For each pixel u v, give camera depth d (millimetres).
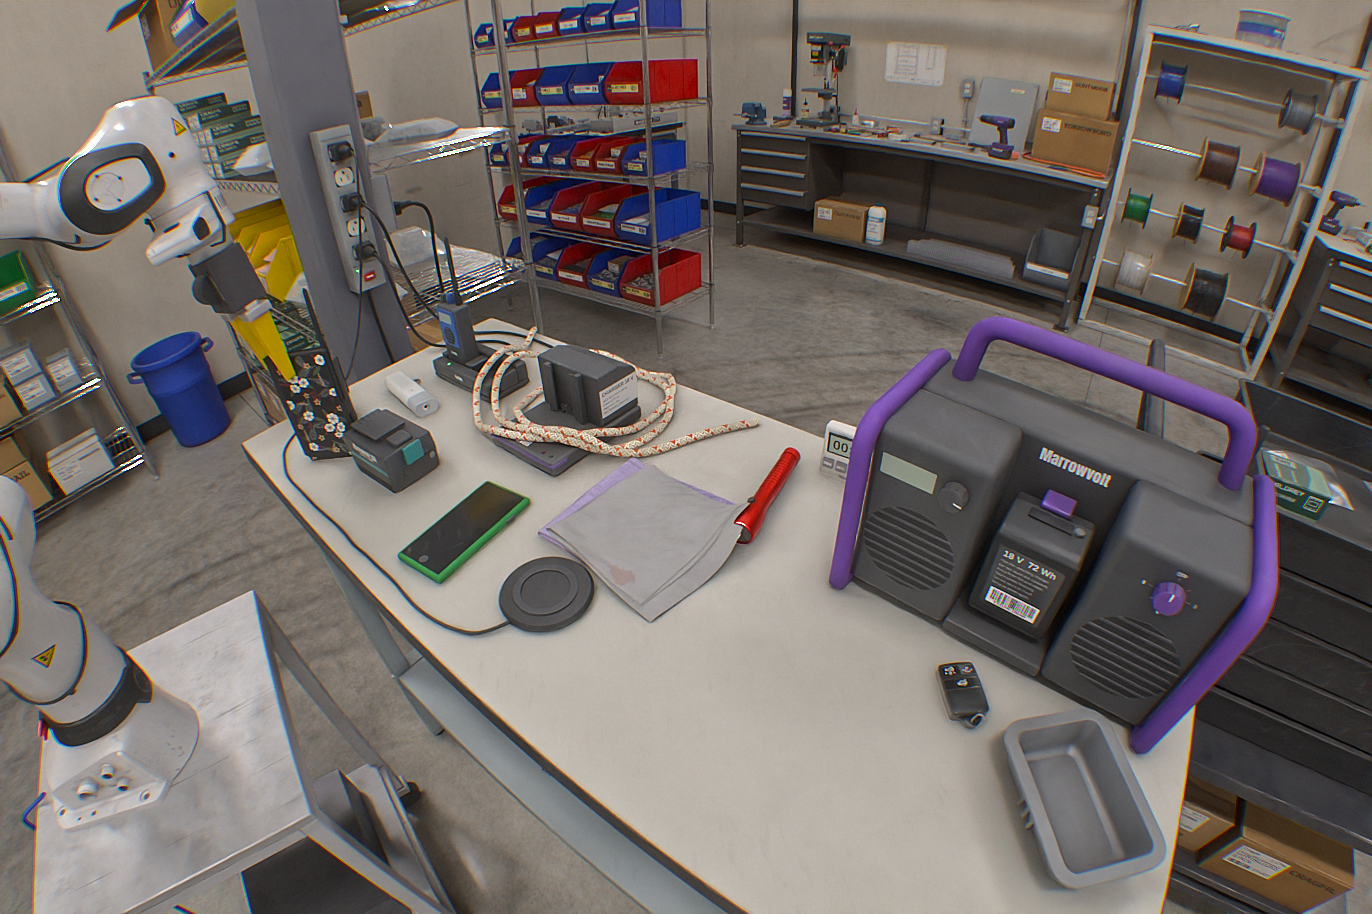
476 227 3759
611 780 449
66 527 1990
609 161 2499
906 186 4026
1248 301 2980
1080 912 336
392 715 1424
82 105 1760
